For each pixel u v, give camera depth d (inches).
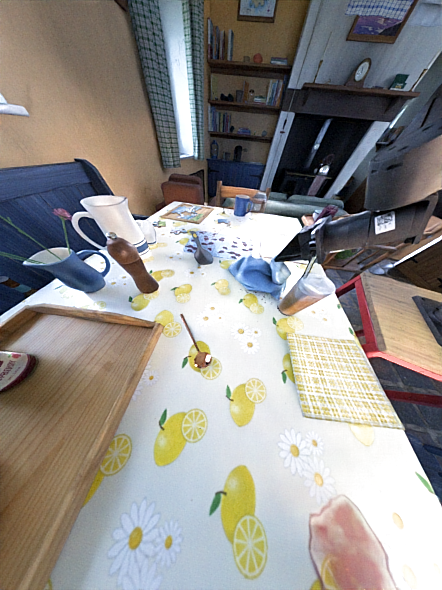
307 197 41.71
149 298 13.09
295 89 62.05
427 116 81.93
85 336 10.01
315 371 9.58
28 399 7.54
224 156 92.98
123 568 4.96
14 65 17.60
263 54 63.99
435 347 10.94
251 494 6.21
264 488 6.35
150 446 6.94
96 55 25.25
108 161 31.32
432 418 31.27
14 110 17.76
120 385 8.25
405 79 55.54
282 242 21.99
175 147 48.17
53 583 4.72
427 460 15.27
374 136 69.81
